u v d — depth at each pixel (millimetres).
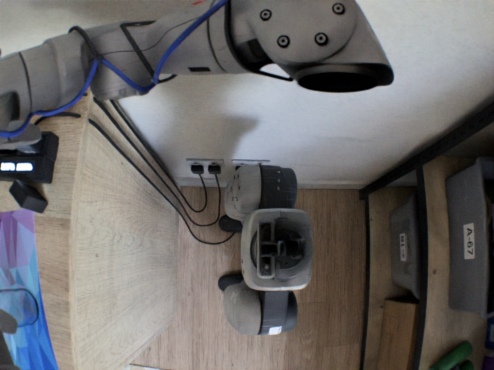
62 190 393
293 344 1141
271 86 549
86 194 454
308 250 438
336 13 163
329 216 1273
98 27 235
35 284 357
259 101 607
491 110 472
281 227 454
